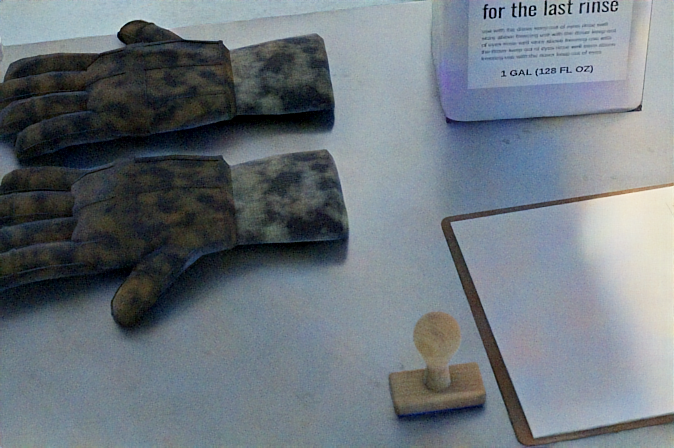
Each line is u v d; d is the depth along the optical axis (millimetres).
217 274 1129
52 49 1374
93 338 1080
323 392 1031
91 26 1848
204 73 1276
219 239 1127
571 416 999
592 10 1195
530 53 1217
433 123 1265
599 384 1021
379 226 1165
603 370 1031
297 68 1288
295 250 1146
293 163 1186
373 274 1122
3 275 1107
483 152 1232
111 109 1249
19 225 1141
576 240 1136
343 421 1010
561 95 1245
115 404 1030
